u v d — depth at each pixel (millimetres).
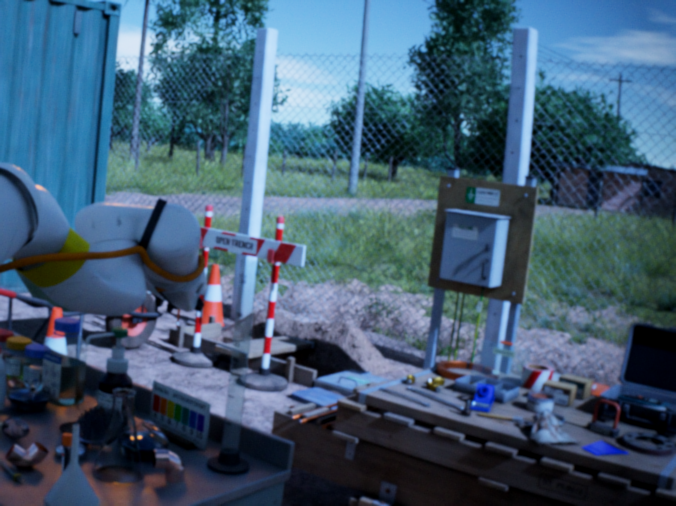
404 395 2640
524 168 4697
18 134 6432
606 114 35054
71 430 1490
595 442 2243
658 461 2071
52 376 1622
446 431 2442
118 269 985
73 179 6859
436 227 4462
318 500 3072
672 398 2503
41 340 5171
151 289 1196
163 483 1293
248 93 41898
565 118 34116
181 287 1128
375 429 2622
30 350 1701
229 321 6223
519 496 2302
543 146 34385
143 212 1018
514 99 4682
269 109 6119
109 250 993
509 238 4153
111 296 951
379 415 2631
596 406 2356
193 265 1071
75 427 1179
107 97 6946
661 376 2572
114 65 6950
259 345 4989
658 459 2087
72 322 1624
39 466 1313
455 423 2441
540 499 2253
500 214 4189
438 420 2483
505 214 4168
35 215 773
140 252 992
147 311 5207
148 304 5195
